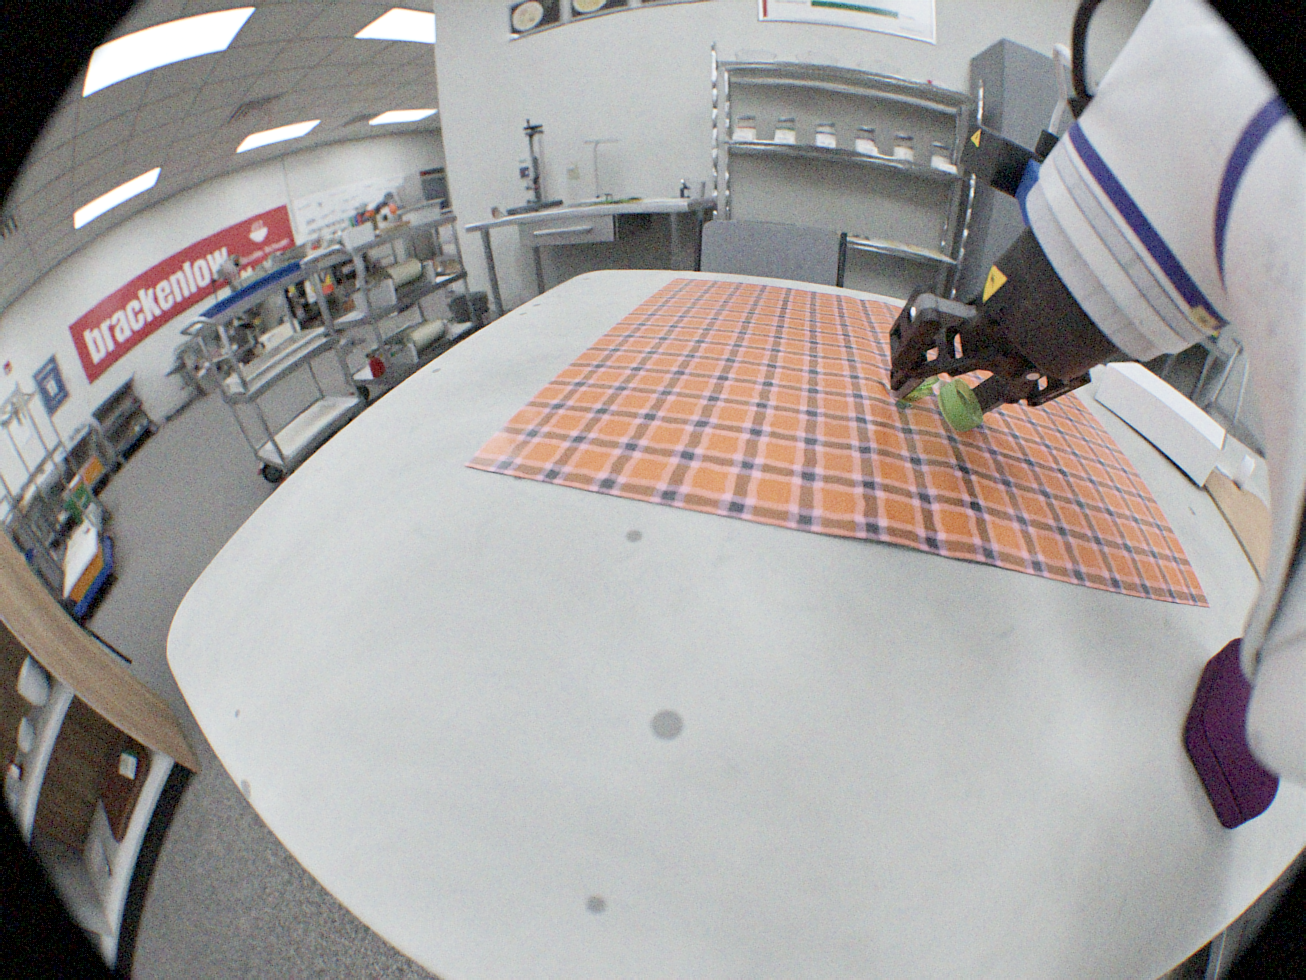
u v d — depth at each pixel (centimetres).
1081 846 6.5
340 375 239.7
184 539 117.0
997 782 9.7
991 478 21.8
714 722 13.0
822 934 7.2
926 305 17.3
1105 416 29.7
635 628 15.9
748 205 185.0
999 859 7.6
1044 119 72.4
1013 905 6.1
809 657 14.6
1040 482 21.5
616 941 7.5
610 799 11.0
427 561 18.4
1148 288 6.3
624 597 17.0
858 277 193.1
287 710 11.8
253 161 256.6
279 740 10.6
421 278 183.7
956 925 6.3
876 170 150.7
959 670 13.4
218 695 11.2
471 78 151.4
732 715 13.2
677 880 9.0
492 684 14.0
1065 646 13.1
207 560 108.2
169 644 12.3
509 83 154.0
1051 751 9.9
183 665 11.7
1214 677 7.2
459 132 179.8
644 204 148.4
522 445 25.1
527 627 15.9
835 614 16.0
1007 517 19.3
